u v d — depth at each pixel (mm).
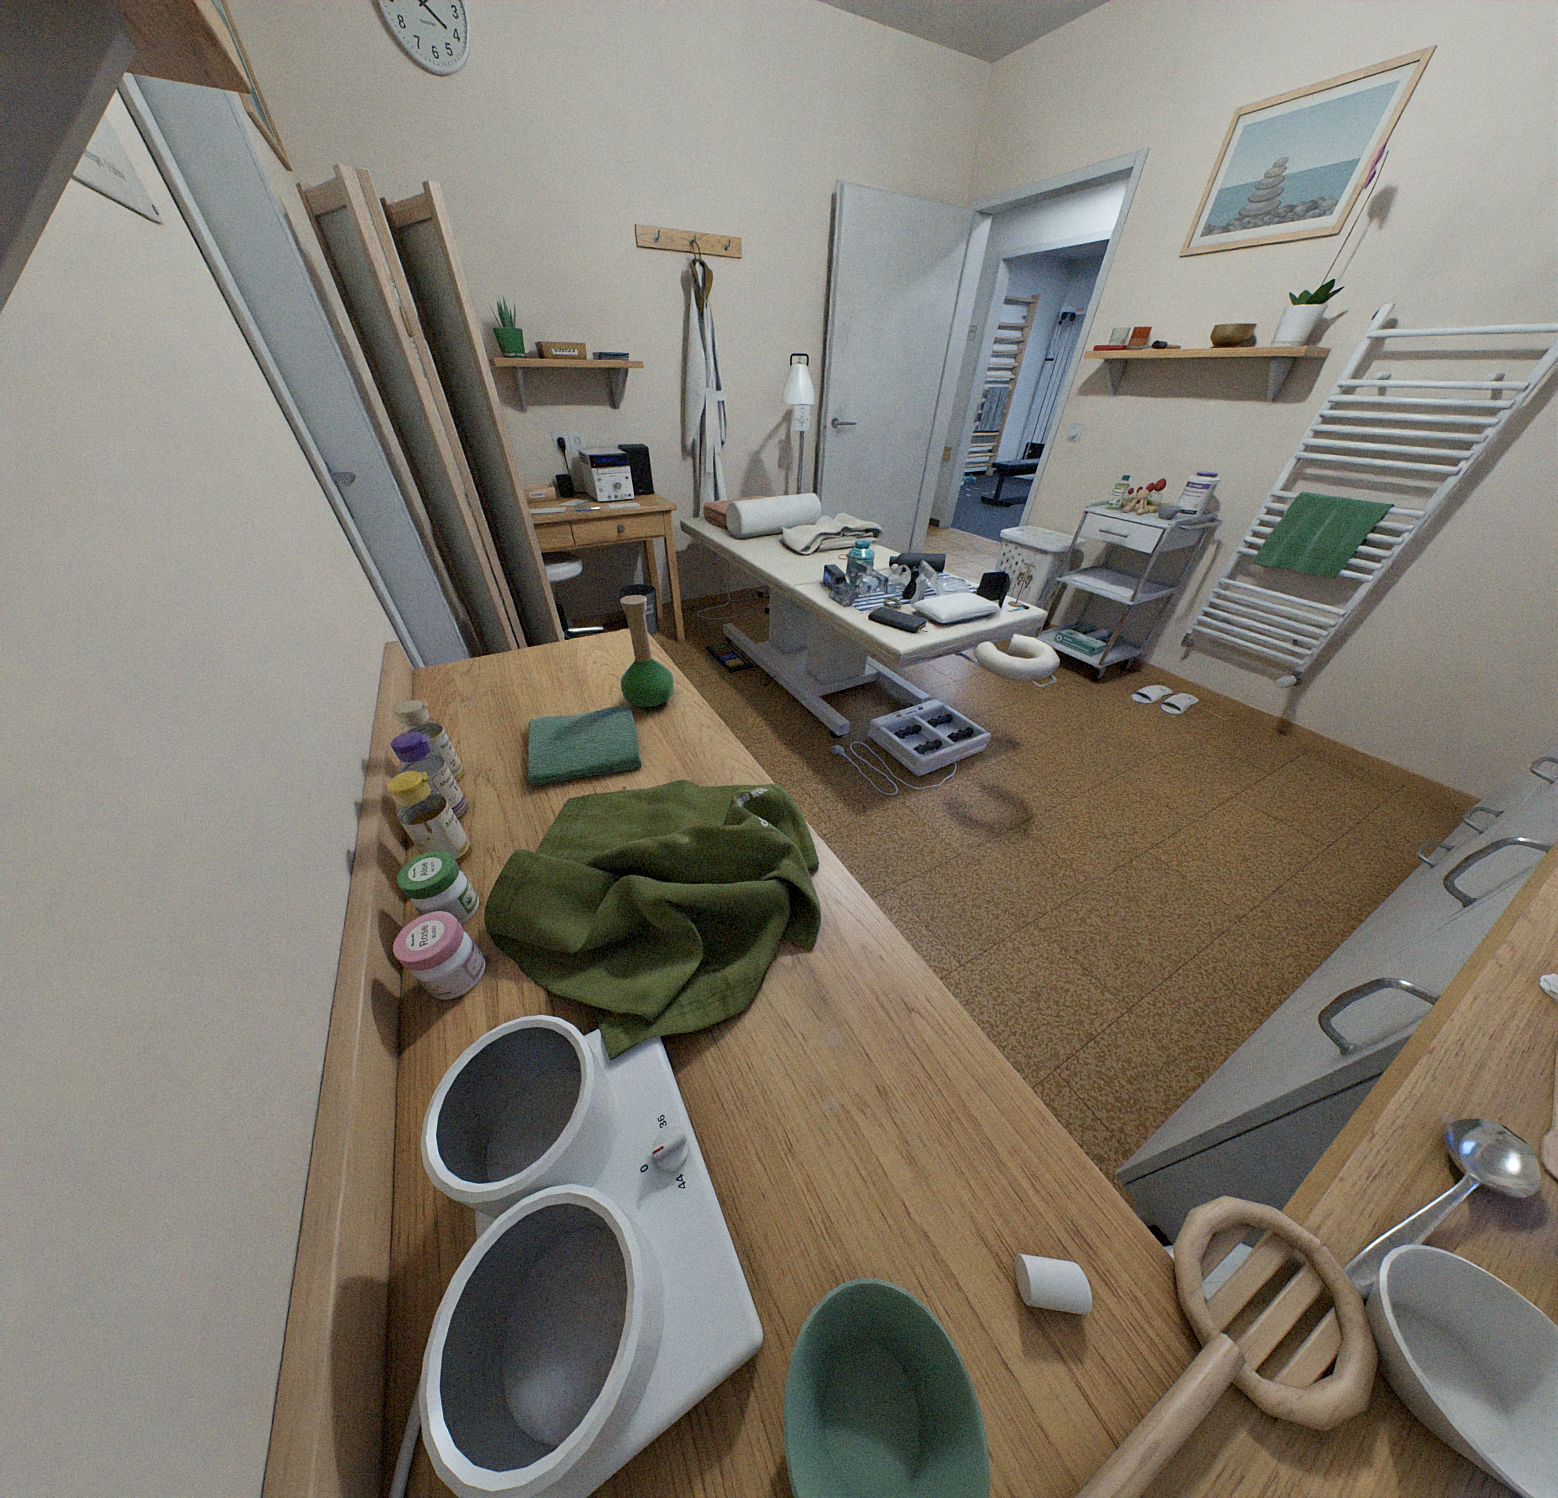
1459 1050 386
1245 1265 287
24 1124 166
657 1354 242
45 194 223
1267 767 2067
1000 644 2979
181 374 446
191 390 454
